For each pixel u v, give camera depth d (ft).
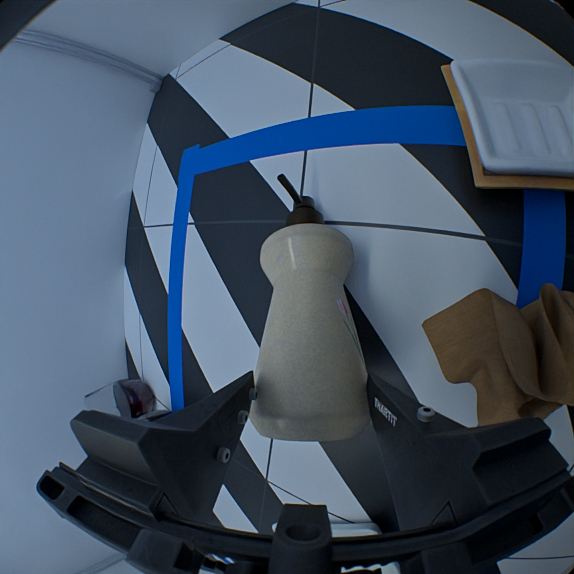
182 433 0.199
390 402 0.270
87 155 1.042
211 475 0.241
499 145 0.328
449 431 0.184
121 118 1.133
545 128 0.246
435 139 0.464
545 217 0.331
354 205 0.606
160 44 0.865
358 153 0.584
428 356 0.521
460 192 0.452
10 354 0.826
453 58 0.374
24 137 0.680
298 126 0.676
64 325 1.127
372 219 0.583
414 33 0.412
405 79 0.472
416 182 0.510
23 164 0.733
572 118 0.186
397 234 0.551
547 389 0.210
